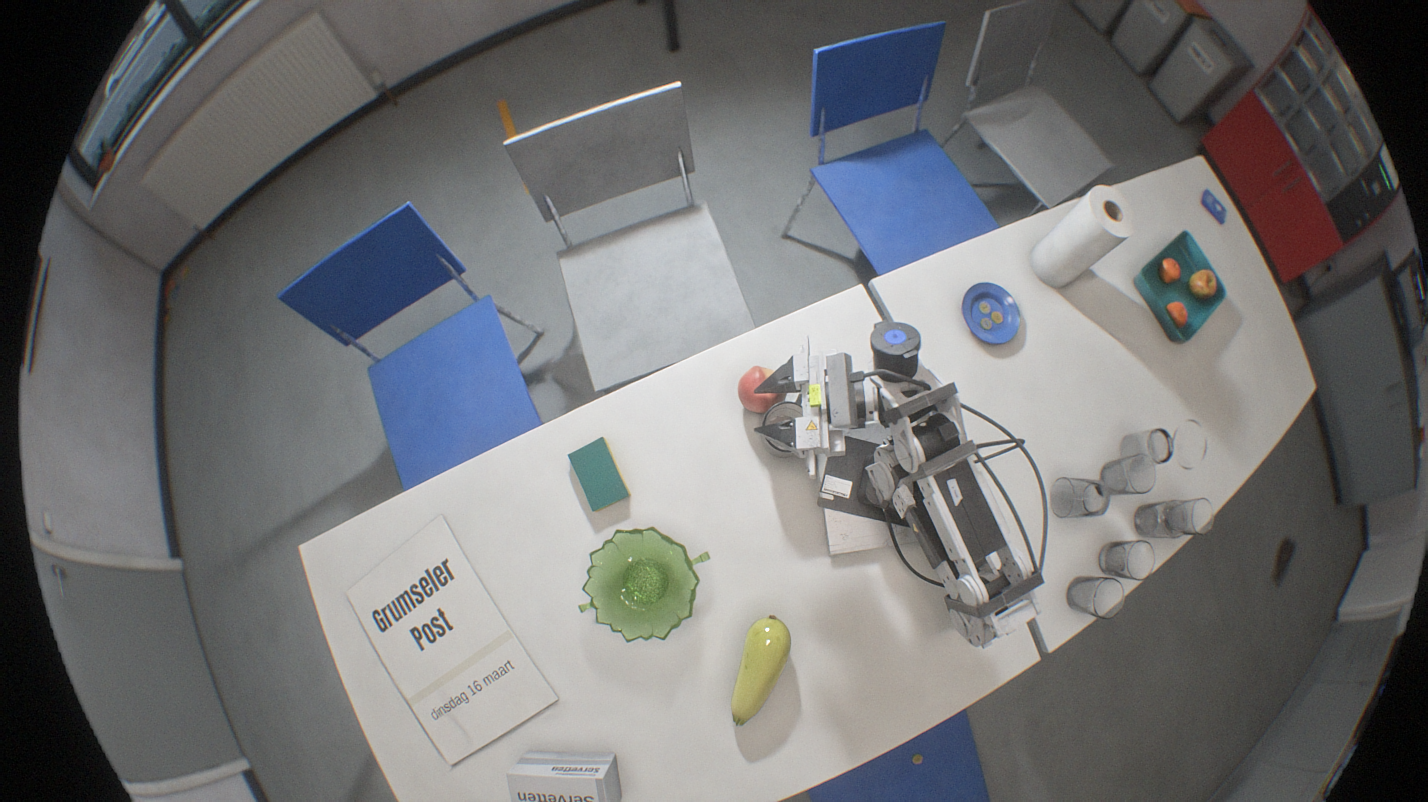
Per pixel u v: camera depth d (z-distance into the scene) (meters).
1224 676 1.410
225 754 1.253
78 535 0.830
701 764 0.787
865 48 1.031
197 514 1.597
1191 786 1.306
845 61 1.049
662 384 0.922
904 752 1.030
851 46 1.013
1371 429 1.148
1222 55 1.383
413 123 1.957
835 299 0.952
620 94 1.944
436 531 0.866
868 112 1.236
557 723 0.802
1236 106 1.484
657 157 1.141
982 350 0.930
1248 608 1.464
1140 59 1.941
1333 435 1.476
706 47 1.998
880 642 0.827
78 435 0.973
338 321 1.066
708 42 2.005
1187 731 1.374
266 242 1.860
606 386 1.212
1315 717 0.965
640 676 0.821
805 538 0.866
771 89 1.938
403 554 0.857
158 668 1.106
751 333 0.939
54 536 0.590
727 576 0.855
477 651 0.822
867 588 0.847
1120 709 1.423
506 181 1.864
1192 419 0.896
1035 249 0.948
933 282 0.958
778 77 1.954
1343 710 0.724
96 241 1.122
